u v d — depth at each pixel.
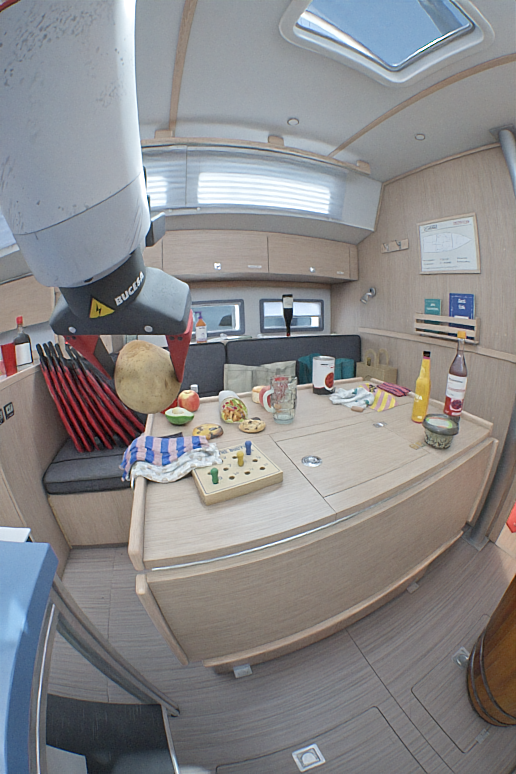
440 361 1.276
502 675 0.183
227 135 0.969
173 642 0.359
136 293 0.150
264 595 0.410
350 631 0.712
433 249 1.160
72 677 0.428
